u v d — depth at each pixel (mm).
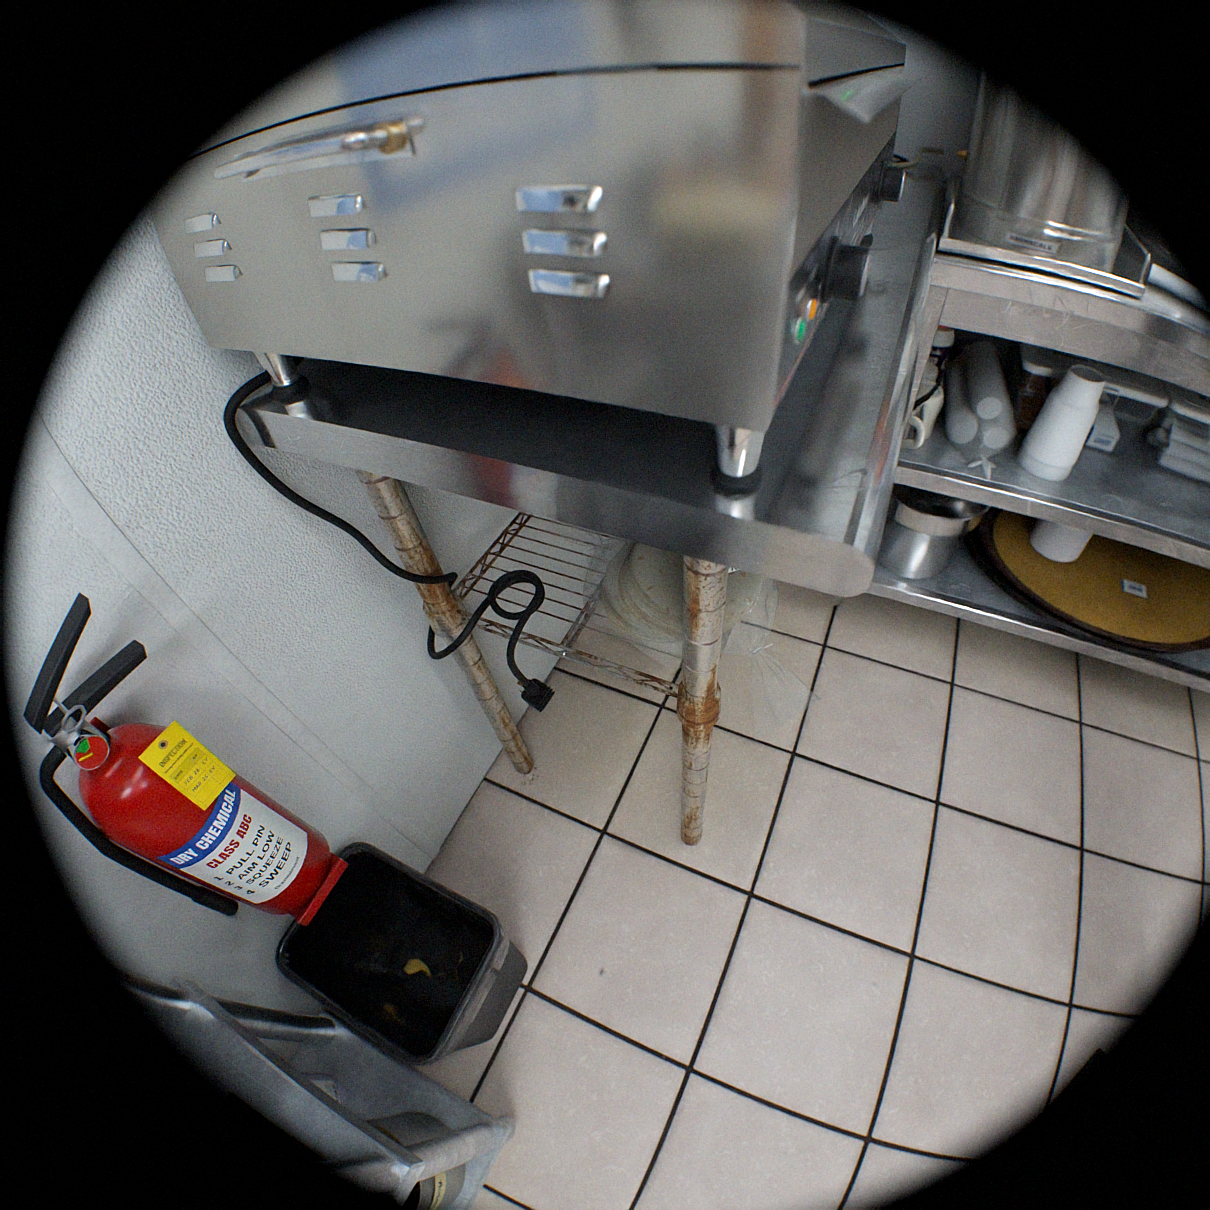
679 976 935
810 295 311
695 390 293
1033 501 963
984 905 968
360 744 801
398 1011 785
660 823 1113
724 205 221
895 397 423
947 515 1291
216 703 563
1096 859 996
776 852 1064
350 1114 463
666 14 172
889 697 1267
